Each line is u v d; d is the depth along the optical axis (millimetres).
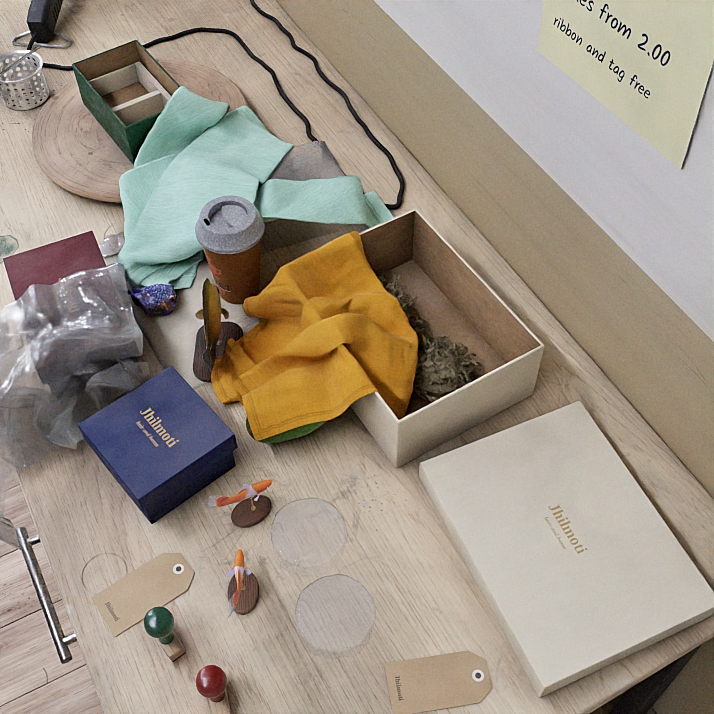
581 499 905
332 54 1375
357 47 1286
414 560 897
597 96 847
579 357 1045
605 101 839
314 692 821
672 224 828
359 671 832
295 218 1082
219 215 1026
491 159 1075
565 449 939
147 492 874
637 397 995
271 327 1072
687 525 917
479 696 816
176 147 1213
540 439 947
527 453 937
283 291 1001
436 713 809
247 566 895
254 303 1041
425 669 832
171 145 1207
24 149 1272
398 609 867
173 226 1122
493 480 918
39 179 1235
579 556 868
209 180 1115
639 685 1136
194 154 1177
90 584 885
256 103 1328
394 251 1102
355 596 876
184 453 900
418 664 834
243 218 1015
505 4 925
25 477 957
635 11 757
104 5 1487
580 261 990
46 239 1166
